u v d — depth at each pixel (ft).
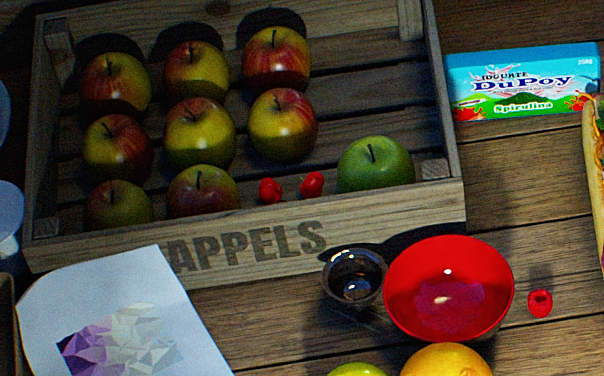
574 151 5.180
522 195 5.080
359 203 4.684
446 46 5.463
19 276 4.943
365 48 5.413
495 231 5.001
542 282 4.885
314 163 5.129
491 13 5.550
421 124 5.207
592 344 4.752
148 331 4.803
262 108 4.995
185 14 5.254
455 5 5.578
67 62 5.215
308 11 5.342
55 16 5.154
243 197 5.052
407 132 5.190
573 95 5.207
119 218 4.775
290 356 4.749
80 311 4.769
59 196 5.076
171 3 5.203
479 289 4.806
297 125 4.990
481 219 5.029
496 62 5.061
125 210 4.781
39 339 4.709
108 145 4.922
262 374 4.714
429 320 4.778
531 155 5.174
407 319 4.739
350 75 5.343
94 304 4.781
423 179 4.712
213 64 5.139
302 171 5.158
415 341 4.595
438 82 4.923
